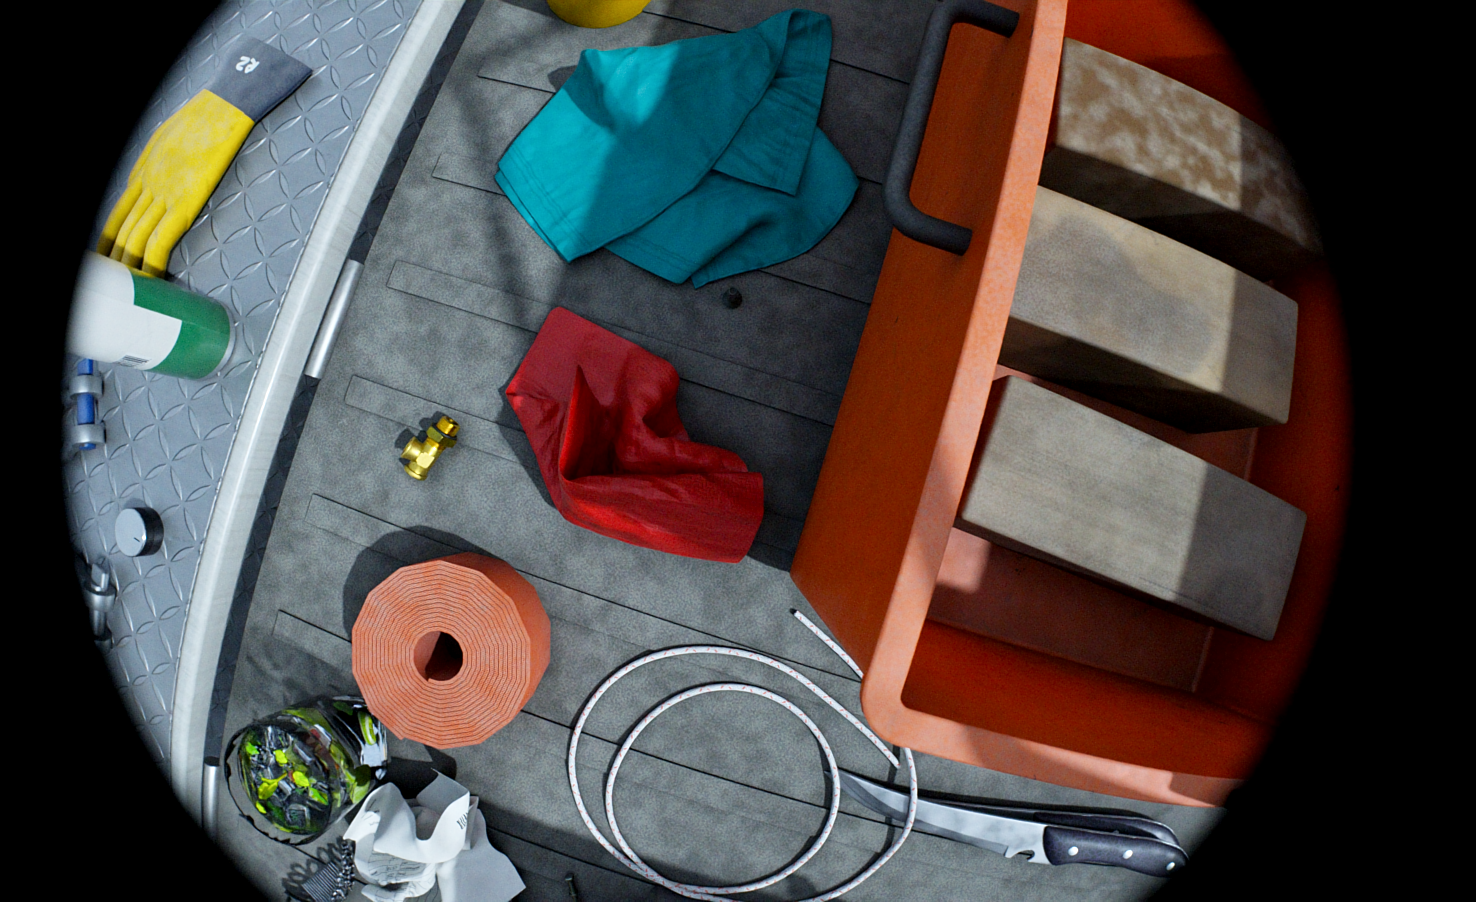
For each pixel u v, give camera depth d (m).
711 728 0.405
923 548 0.170
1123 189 0.347
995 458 0.308
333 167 0.405
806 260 0.433
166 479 0.384
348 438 0.428
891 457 0.243
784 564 0.415
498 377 0.430
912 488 0.205
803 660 0.409
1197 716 0.280
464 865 0.385
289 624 0.412
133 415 0.389
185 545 0.379
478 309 0.433
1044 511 0.305
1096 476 0.306
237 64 0.394
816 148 0.431
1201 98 0.328
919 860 0.391
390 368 0.432
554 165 0.439
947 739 0.164
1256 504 0.303
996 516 0.305
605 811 0.400
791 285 0.434
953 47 0.376
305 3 0.421
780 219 0.422
